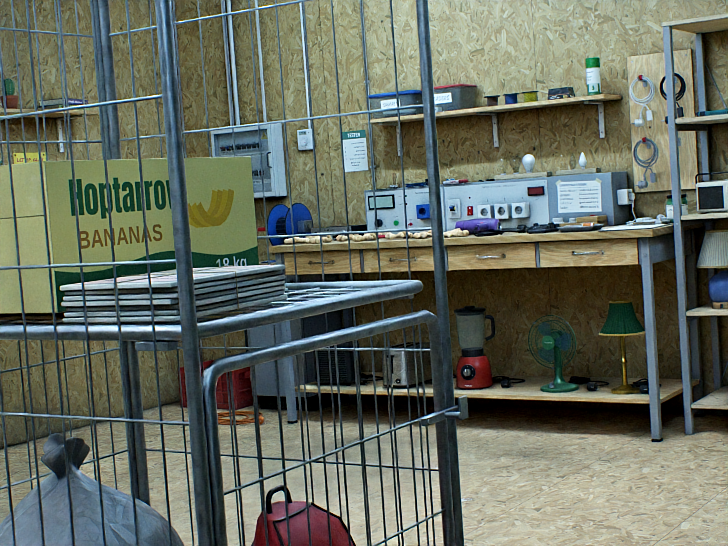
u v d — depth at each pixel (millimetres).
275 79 6818
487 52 6112
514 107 5831
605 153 5830
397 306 6526
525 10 5983
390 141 6458
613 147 5807
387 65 6426
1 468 5587
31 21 6288
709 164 5540
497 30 6072
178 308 1752
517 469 4850
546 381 5851
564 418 5809
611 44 5767
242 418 6427
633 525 3965
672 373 5751
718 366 5591
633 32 5705
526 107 5878
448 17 6211
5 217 1944
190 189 2176
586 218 5563
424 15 2179
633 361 5849
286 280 6156
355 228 6336
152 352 6965
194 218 2183
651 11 5650
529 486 4567
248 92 6926
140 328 1722
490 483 4655
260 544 2102
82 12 6584
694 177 5601
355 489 4713
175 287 1752
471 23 6145
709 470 4613
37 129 1770
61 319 2037
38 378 6265
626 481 4537
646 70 5676
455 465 2229
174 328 1691
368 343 6645
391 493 4610
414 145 6383
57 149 6412
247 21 6885
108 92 2596
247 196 2313
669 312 5733
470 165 6219
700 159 5591
